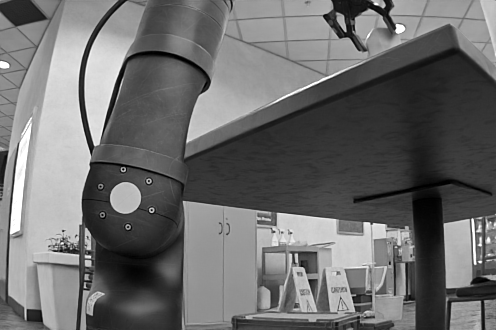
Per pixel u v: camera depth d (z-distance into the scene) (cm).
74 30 433.4
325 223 616.6
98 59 446.9
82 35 438.8
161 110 37.3
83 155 416.8
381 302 441.5
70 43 428.1
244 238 465.7
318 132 53.6
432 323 86.4
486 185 86.0
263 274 507.2
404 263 728.0
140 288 37.4
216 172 73.5
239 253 457.4
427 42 35.2
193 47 39.6
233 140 57.2
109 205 34.3
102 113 439.0
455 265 801.5
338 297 336.6
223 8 43.3
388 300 436.9
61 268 304.7
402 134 53.9
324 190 88.3
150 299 35.3
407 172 73.7
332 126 51.4
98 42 450.2
